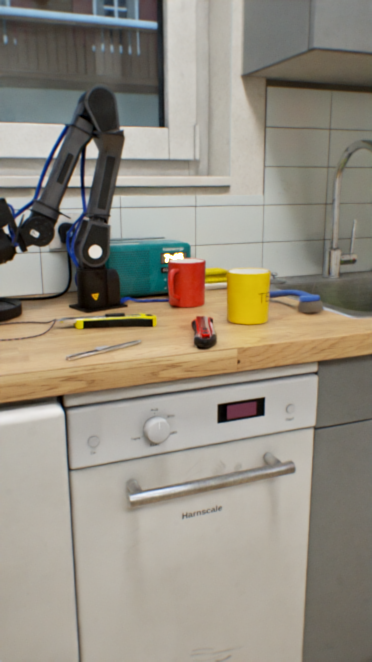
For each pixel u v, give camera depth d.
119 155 1.156
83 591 0.942
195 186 1.511
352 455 1.109
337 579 1.169
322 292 1.547
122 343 0.925
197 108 1.569
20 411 0.803
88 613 0.955
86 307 1.197
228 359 0.914
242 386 0.965
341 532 1.144
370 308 1.614
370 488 1.146
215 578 1.037
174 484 0.904
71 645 0.900
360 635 1.232
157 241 1.373
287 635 1.135
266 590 1.089
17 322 1.090
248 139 1.504
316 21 1.157
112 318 1.053
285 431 1.027
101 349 0.892
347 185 1.641
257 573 1.071
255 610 1.090
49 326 1.066
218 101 1.525
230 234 1.540
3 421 0.783
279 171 1.552
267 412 0.993
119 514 0.935
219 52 1.494
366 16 1.195
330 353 0.985
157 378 0.875
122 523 0.941
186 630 1.039
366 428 1.107
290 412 1.007
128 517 0.942
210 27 1.528
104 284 1.200
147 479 0.940
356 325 1.057
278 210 1.577
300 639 1.151
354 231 1.598
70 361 0.848
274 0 1.280
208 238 1.519
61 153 1.118
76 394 0.865
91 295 1.189
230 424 0.971
